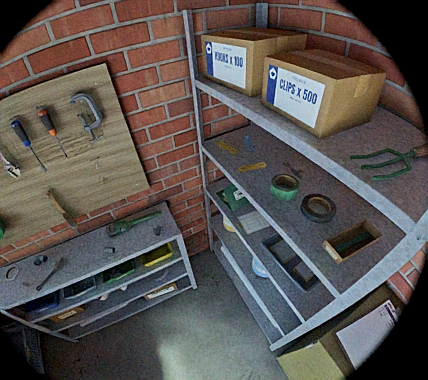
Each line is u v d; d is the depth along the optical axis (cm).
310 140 47.1
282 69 49.3
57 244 118.8
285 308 112.7
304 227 69.6
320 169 88.5
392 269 35.1
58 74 69.3
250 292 153.4
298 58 49.3
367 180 36.5
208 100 102.8
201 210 158.1
